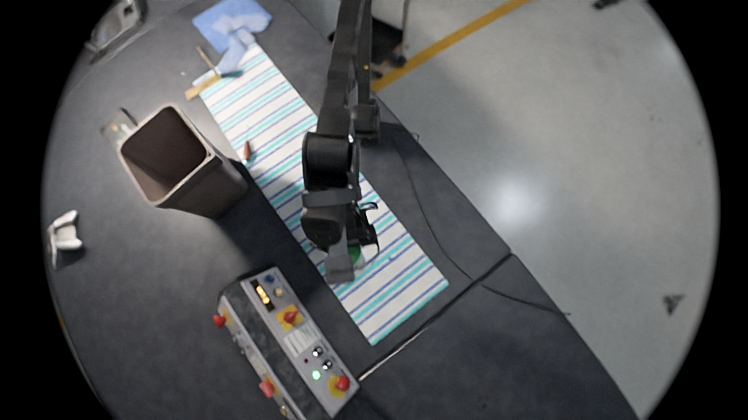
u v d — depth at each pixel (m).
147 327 0.869
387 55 2.131
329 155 0.398
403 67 2.258
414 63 2.267
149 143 0.780
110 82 1.099
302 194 0.407
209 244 0.934
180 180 0.952
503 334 0.866
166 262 0.920
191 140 0.889
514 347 0.856
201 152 0.955
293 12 1.163
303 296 0.896
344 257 0.442
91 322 0.867
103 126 0.999
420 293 0.896
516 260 0.919
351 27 0.466
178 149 0.875
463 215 0.954
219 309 0.859
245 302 0.791
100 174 0.997
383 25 2.202
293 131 1.027
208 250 0.929
